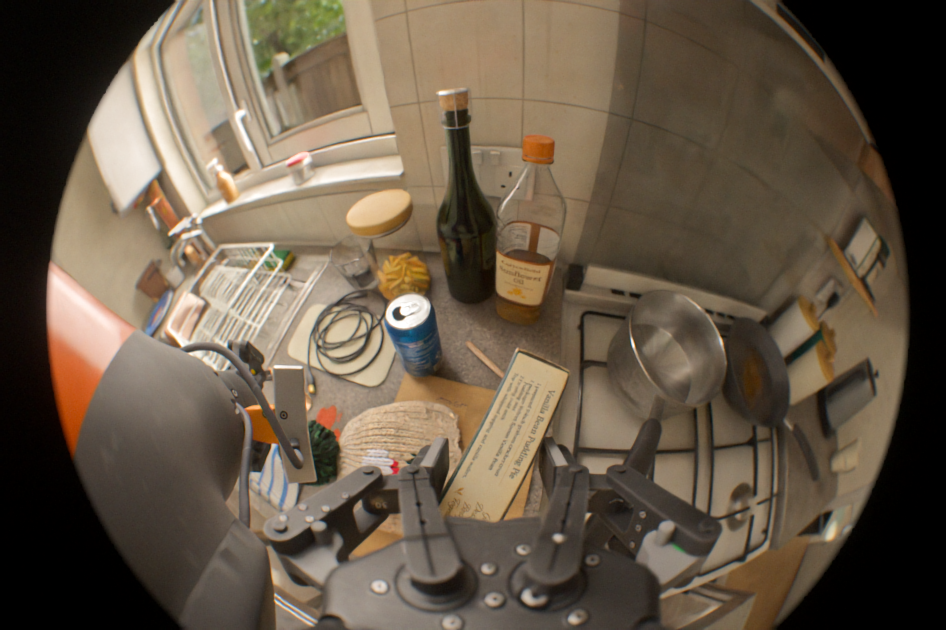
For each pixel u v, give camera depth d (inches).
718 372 9.56
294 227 21.53
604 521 2.83
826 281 7.23
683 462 10.83
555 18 5.68
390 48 7.94
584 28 5.73
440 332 16.03
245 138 14.28
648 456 7.02
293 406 5.51
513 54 7.87
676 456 11.19
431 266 19.49
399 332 10.71
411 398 13.43
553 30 6.29
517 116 10.78
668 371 12.86
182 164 15.72
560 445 4.78
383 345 15.49
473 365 14.64
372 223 11.59
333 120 15.57
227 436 2.94
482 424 4.61
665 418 10.70
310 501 2.22
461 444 11.90
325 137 16.62
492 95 10.02
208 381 3.07
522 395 4.84
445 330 16.10
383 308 17.37
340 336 16.00
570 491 2.58
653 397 9.40
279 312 18.01
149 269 19.76
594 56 6.87
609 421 13.31
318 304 17.81
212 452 2.14
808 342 9.15
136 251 15.54
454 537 2.08
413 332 10.77
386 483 3.34
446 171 14.13
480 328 16.06
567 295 17.98
